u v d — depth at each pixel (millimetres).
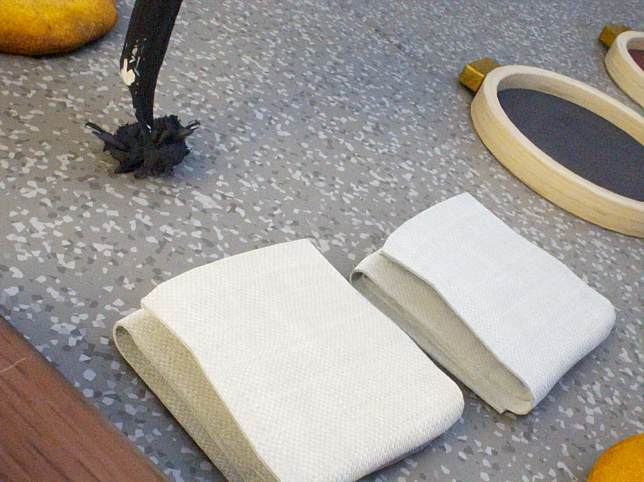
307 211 321
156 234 281
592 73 534
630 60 531
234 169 323
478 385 280
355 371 238
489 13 546
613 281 363
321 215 322
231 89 365
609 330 309
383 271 291
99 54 347
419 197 356
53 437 159
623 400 306
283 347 232
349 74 414
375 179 354
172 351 233
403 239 288
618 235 394
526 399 275
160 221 287
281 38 416
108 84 334
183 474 219
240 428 211
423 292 292
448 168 382
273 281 251
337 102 390
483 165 396
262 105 364
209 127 338
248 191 316
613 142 455
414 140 390
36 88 315
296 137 356
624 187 420
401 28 478
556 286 307
